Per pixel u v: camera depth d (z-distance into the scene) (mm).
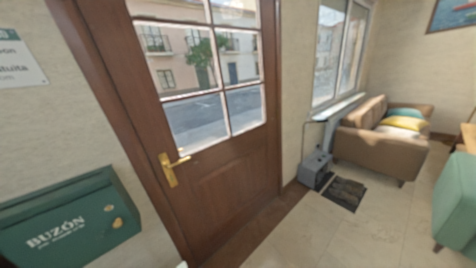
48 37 457
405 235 1199
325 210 1485
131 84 613
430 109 2266
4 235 416
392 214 1369
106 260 717
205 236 1112
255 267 1121
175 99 741
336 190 1640
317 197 1641
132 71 605
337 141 1932
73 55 490
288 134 1521
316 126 1924
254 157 1262
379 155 1618
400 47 2465
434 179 1678
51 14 444
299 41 1259
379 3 2310
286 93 1324
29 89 458
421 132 1863
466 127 1813
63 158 541
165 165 748
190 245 1038
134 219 632
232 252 1234
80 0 478
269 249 1222
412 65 2430
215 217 1136
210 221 1113
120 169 662
